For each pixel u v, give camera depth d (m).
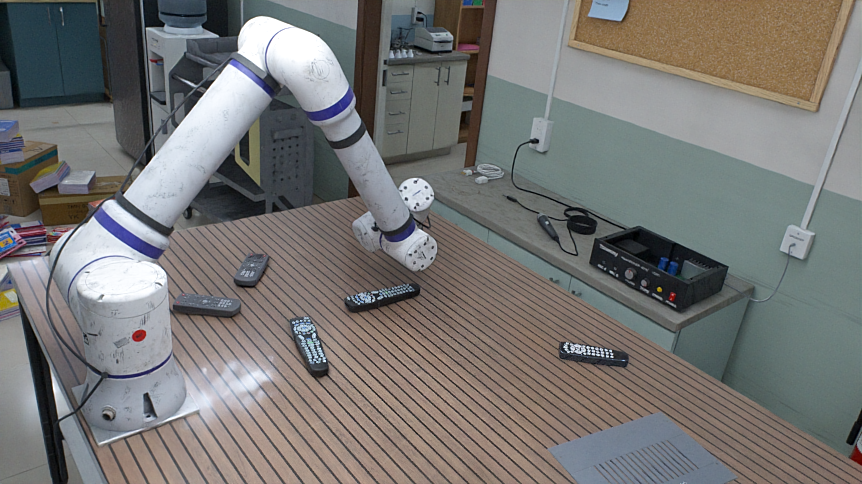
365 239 1.847
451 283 2.005
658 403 1.587
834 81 1.867
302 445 1.358
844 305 1.963
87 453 2.008
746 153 2.098
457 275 2.052
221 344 1.632
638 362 1.730
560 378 1.638
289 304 1.819
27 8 5.251
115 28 4.400
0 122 3.737
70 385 1.450
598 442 1.444
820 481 1.404
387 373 1.592
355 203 2.466
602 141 2.505
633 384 1.644
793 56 1.923
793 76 1.933
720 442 1.484
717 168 2.180
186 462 1.289
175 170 1.430
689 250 2.117
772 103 2.007
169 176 1.428
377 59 3.622
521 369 1.656
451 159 5.412
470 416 1.484
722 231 2.210
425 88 5.011
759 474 1.406
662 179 2.343
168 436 1.345
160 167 1.430
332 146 1.529
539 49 2.648
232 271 1.946
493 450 1.397
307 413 1.443
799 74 1.920
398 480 1.299
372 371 1.594
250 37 1.479
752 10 1.984
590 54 2.469
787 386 2.144
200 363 1.559
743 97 2.070
